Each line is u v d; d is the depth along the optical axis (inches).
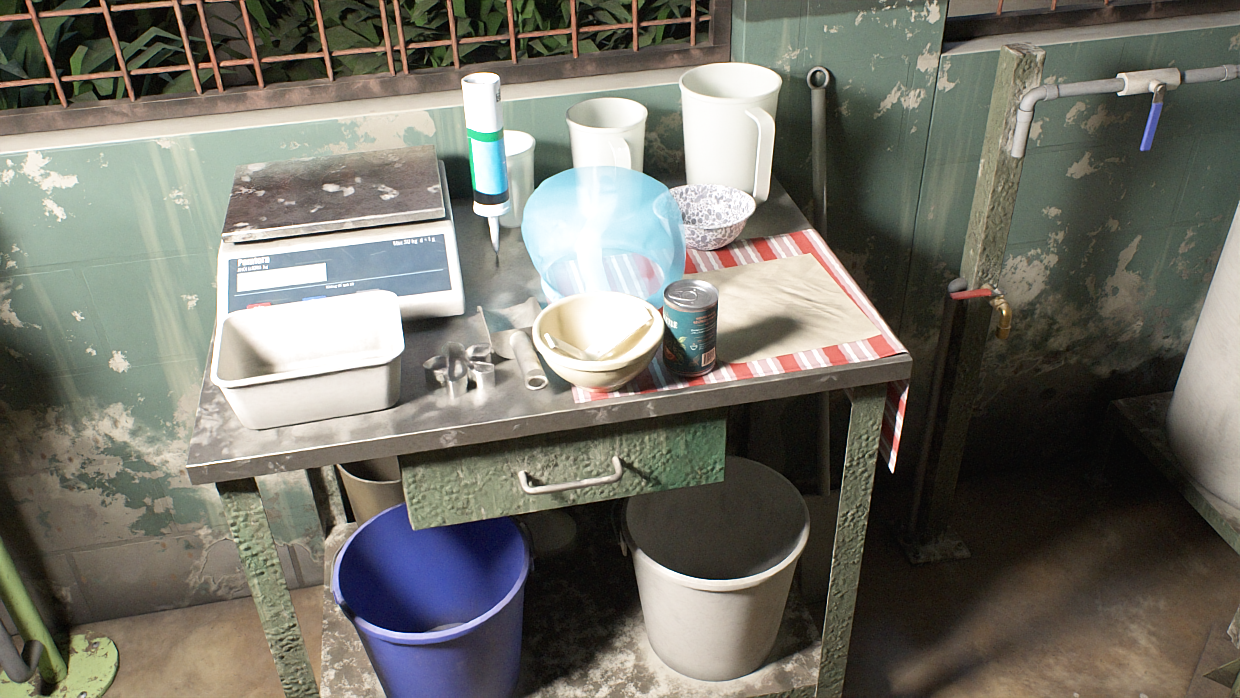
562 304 51.85
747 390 50.89
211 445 48.11
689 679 67.52
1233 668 73.45
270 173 61.53
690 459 53.86
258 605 53.52
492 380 50.84
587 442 51.87
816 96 68.82
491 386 51.00
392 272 55.72
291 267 55.59
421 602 70.05
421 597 69.89
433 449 49.14
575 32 67.10
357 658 69.71
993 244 70.49
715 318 49.90
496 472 51.80
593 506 80.91
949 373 77.34
